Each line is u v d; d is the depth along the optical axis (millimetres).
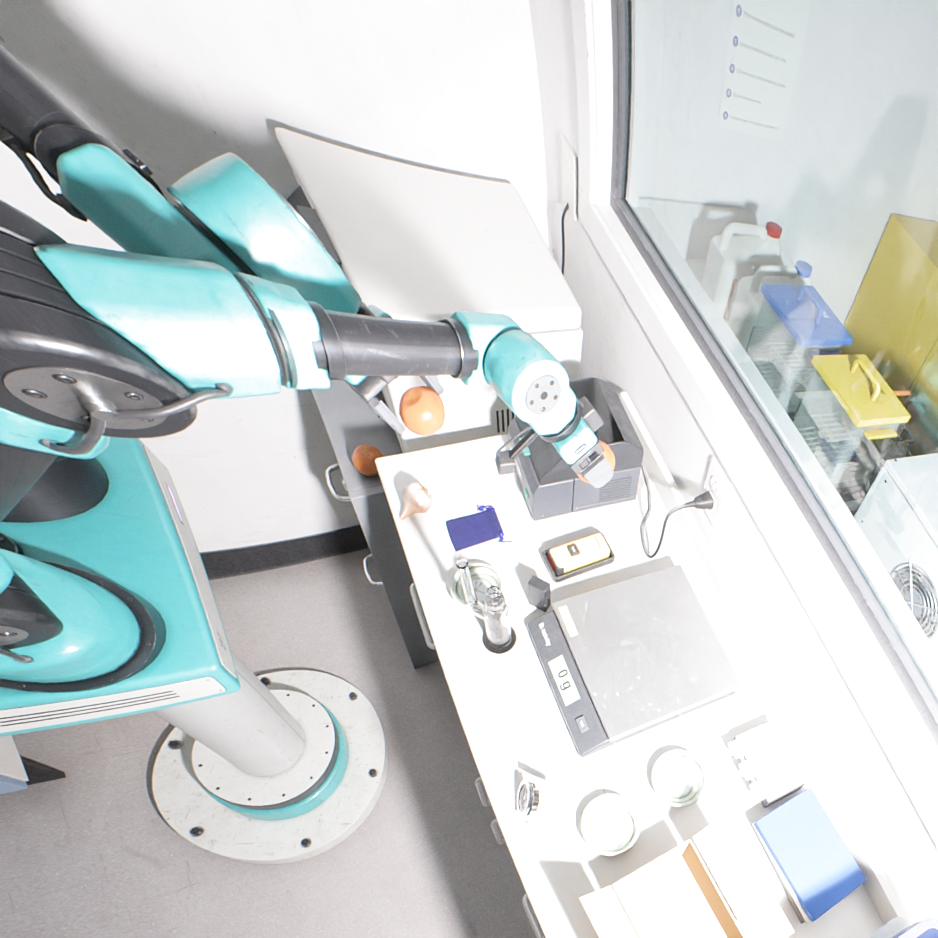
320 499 1607
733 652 1200
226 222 555
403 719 1705
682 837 1029
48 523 866
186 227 549
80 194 532
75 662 760
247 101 1018
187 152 1034
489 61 1093
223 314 486
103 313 458
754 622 1177
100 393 473
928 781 897
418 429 761
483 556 1066
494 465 1144
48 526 864
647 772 1046
